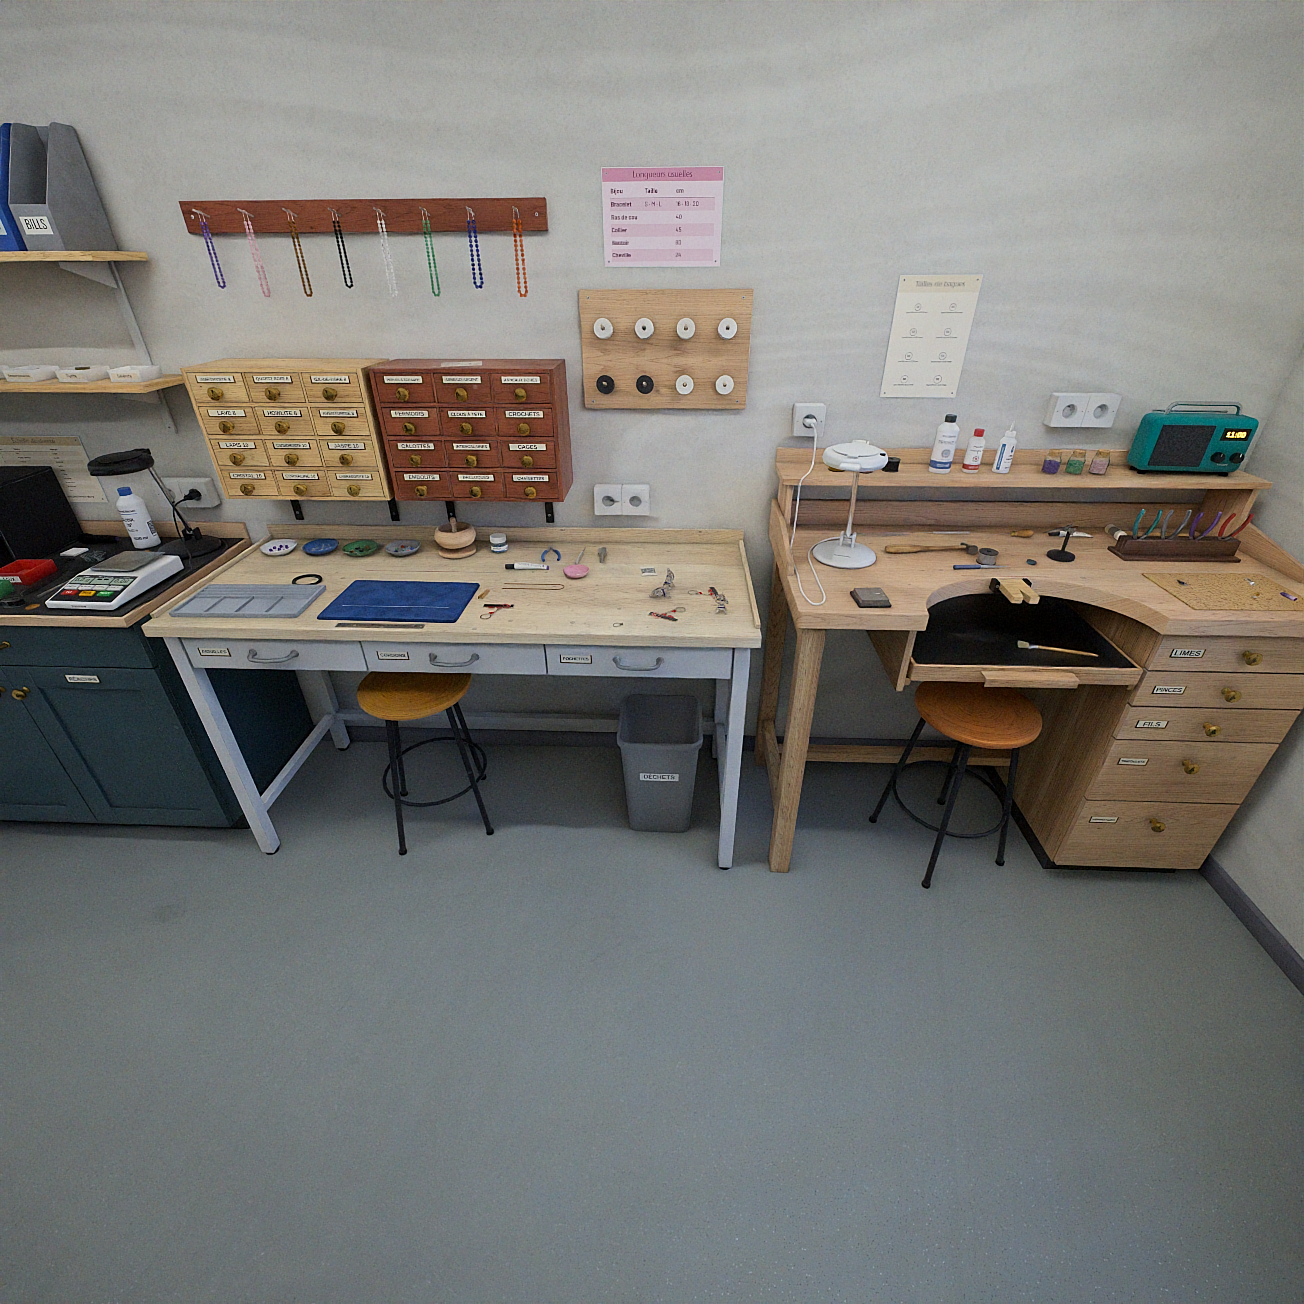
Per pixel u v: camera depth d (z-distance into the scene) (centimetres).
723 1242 124.5
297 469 179.3
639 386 176.6
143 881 197.5
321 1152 137.3
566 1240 124.8
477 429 171.4
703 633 155.1
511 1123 141.8
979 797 226.5
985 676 155.8
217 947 178.4
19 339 183.1
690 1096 146.2
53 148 150.4
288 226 164.4
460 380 165.1
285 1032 158.7
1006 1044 155.5
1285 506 173.8
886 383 178.6
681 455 191.8
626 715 212.6
